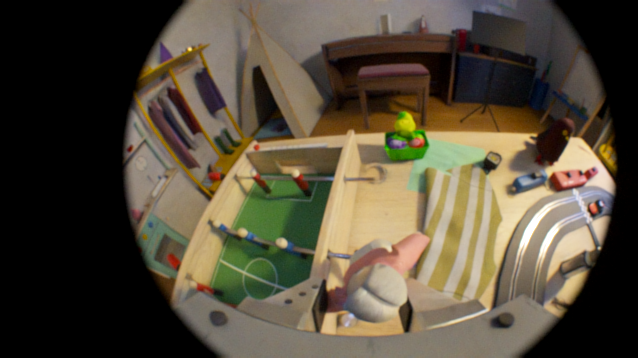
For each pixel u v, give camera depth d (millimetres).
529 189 305
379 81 1214
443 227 283
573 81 748
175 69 680
